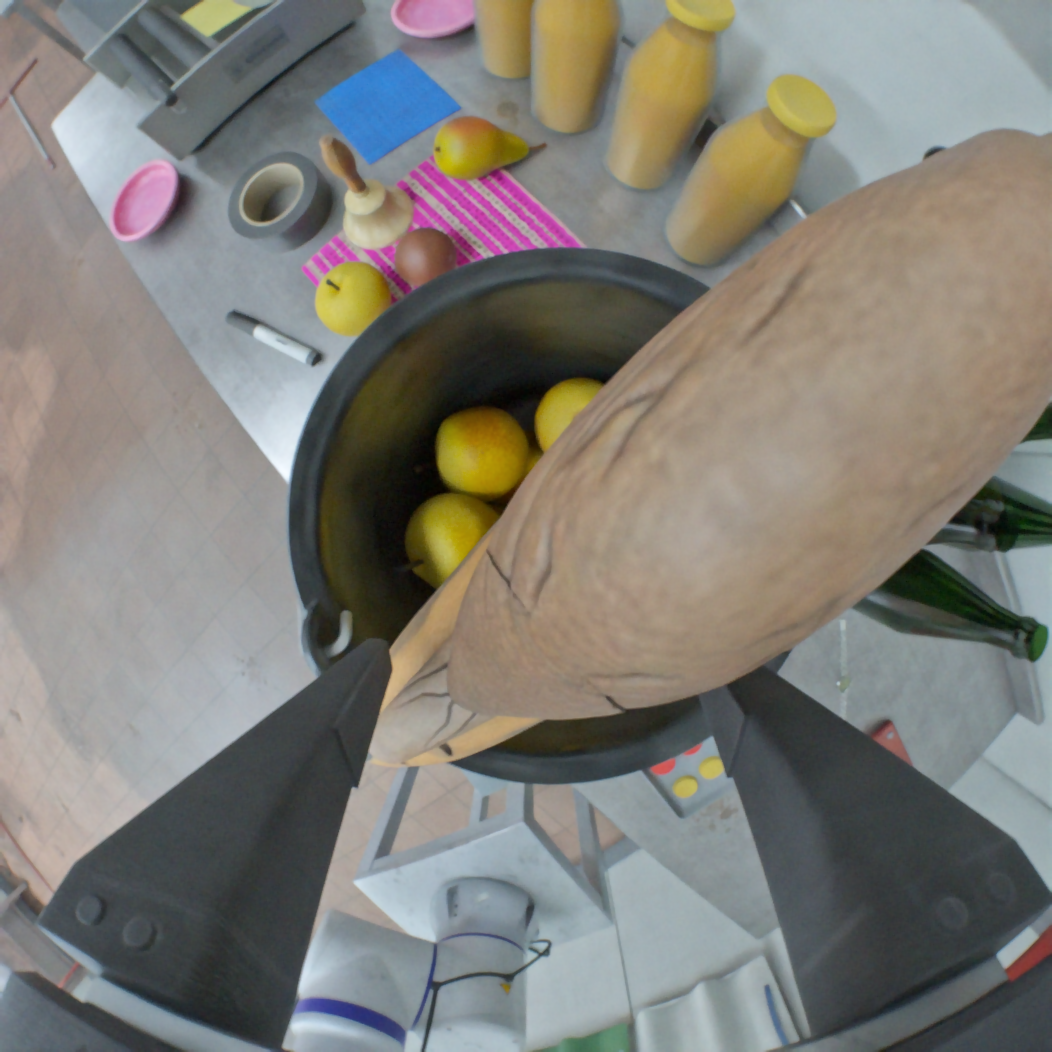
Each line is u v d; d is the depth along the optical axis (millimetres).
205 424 1395
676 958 1003
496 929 627
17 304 1312
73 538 1461
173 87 331
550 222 471
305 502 252
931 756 568
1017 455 361
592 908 729
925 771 573
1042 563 394
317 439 247
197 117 398
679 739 279
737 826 581
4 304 1309
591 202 469
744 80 329
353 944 512
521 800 755
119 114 433
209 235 474
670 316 255
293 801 62
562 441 56
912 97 205
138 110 434
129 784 1630
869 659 543
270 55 386
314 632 244
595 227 474
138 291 1322
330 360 499
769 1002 685
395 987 474
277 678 1518
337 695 88
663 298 241
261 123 449
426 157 462
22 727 1624
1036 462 336
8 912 1751
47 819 1727
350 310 421
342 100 445
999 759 725
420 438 381
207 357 498
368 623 296
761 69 301
